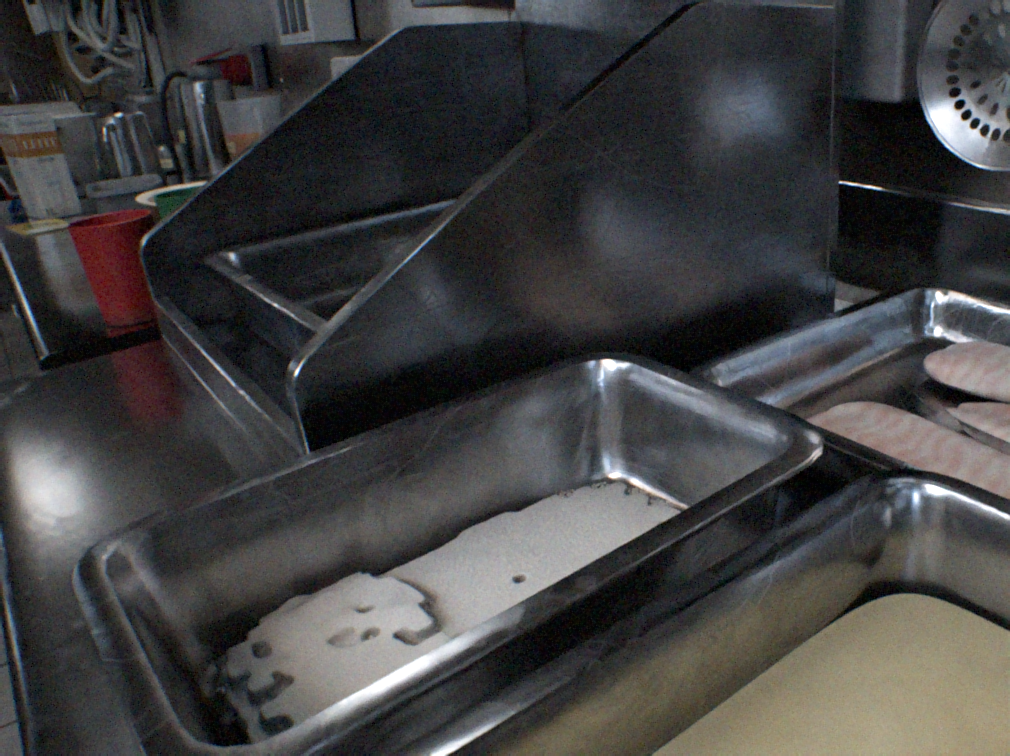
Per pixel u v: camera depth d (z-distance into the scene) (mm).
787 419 355
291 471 312
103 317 679
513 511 396
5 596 335
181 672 270
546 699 208
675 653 238
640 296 481
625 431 423
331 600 312
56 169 1159
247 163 625
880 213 670
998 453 424
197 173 1508
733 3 463
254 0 1600
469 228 384
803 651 282
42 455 455
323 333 349
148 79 2477
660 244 480
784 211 554
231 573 298
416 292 373
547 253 423
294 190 661
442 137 750
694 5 443
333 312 657
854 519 293
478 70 755
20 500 407
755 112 505
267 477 307
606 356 421
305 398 347
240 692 271
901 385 545
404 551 355
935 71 542
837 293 718
